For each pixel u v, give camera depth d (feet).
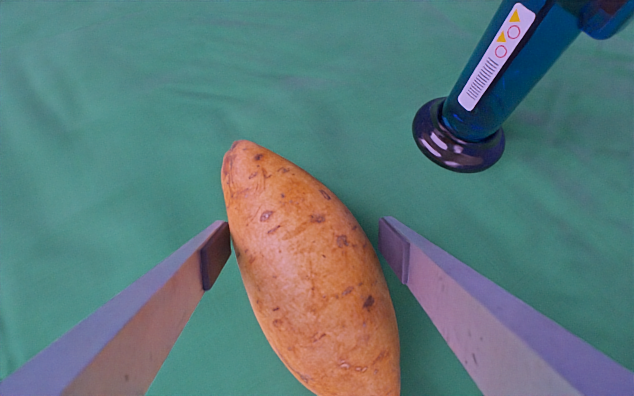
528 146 0.636
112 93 0.635
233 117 0.626
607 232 0.560
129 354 0.181
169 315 0.237
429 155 0.598
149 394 0.415
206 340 0.447
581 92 0.714
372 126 0.636
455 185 0.585
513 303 0.195
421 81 0.700
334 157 0.597
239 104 0.641
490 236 0.544
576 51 0.778
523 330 0.167
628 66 0.764
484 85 0.476
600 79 0.737
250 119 0.626
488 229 0.549
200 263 0.311
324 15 0.783
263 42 0.727
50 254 0.487
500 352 0.177
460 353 0.222
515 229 0.552
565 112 0.684
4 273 0.471
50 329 0.442
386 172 0.589
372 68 0.710
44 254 0.487
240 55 0.704
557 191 0.592
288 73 0.688
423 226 0.545
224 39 0.724
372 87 0.684
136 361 0.189
